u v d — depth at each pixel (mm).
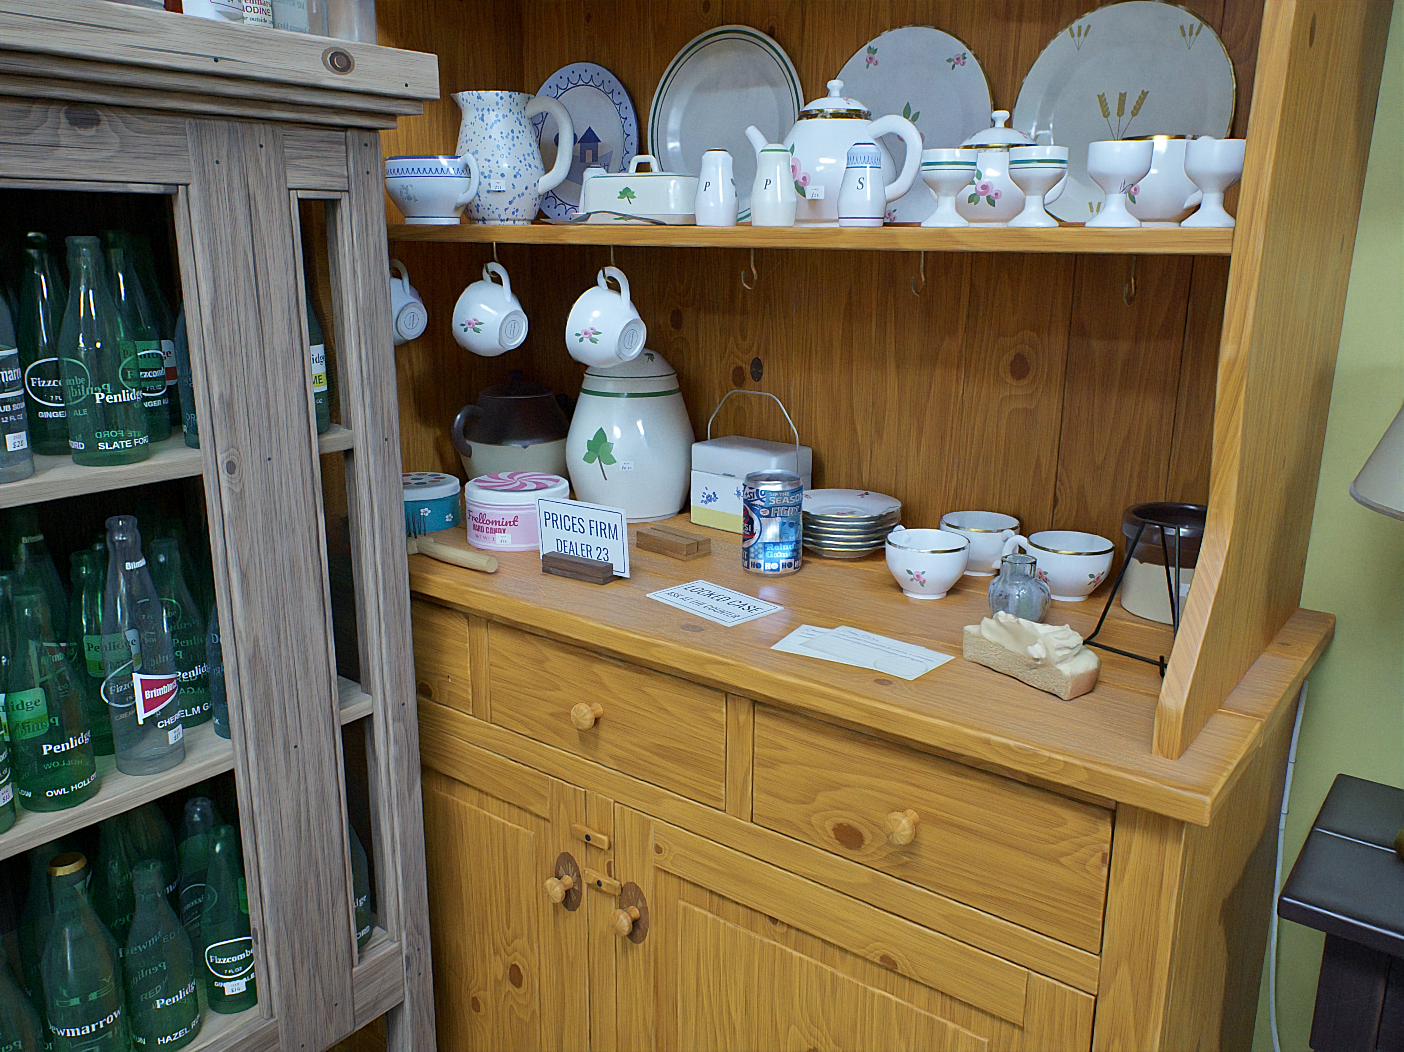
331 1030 1258
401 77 1084
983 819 945
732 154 1492
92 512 1339
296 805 1172
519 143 1487
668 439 1505
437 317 1647
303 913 1202
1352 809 1113
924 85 1321
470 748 1353
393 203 1556
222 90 961
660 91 1533
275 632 1119
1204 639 864
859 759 1009
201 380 1022
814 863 1065
